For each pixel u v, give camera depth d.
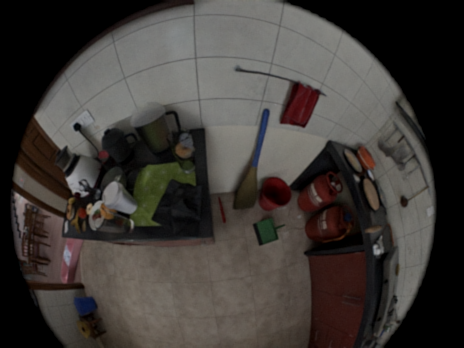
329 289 0.683
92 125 0.315
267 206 1.165
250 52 0.212
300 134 0.639
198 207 0.390
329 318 0.549
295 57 0.192
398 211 0.300
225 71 0.298
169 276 1.027
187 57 0.218
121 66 0.147
